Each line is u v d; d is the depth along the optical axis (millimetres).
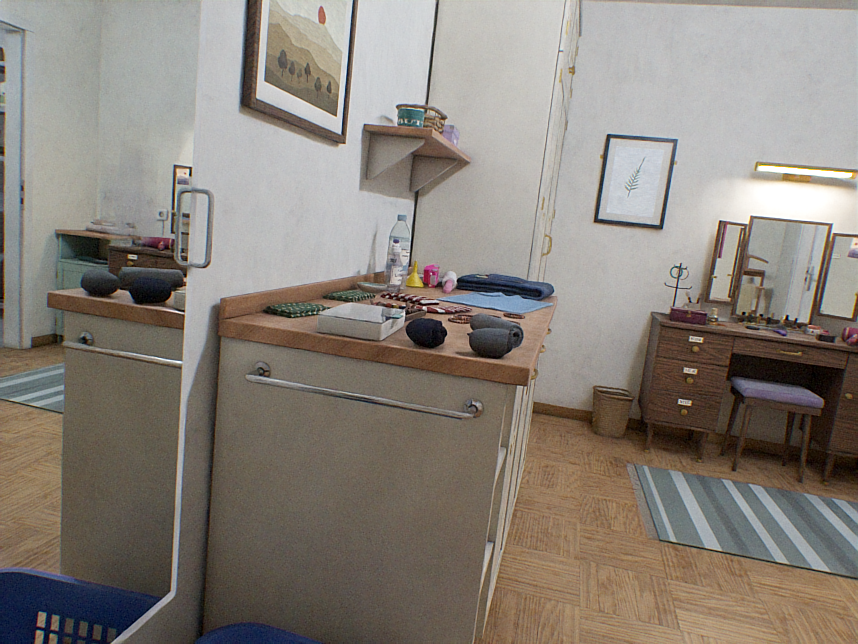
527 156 2646
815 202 3529
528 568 2159
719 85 3567
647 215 3731
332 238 1931
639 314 3828
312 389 1240
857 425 3206
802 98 3479
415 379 1264
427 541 1303
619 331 3868
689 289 3742
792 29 3448
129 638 1222
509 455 1716
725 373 3323
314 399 1322
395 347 1253
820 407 3225
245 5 1295
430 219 2777
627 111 3698
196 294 1274
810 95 3468
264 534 1393
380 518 1321
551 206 3525
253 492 1386
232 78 1287
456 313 1819
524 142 2642
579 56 3721
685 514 2730
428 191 2764
